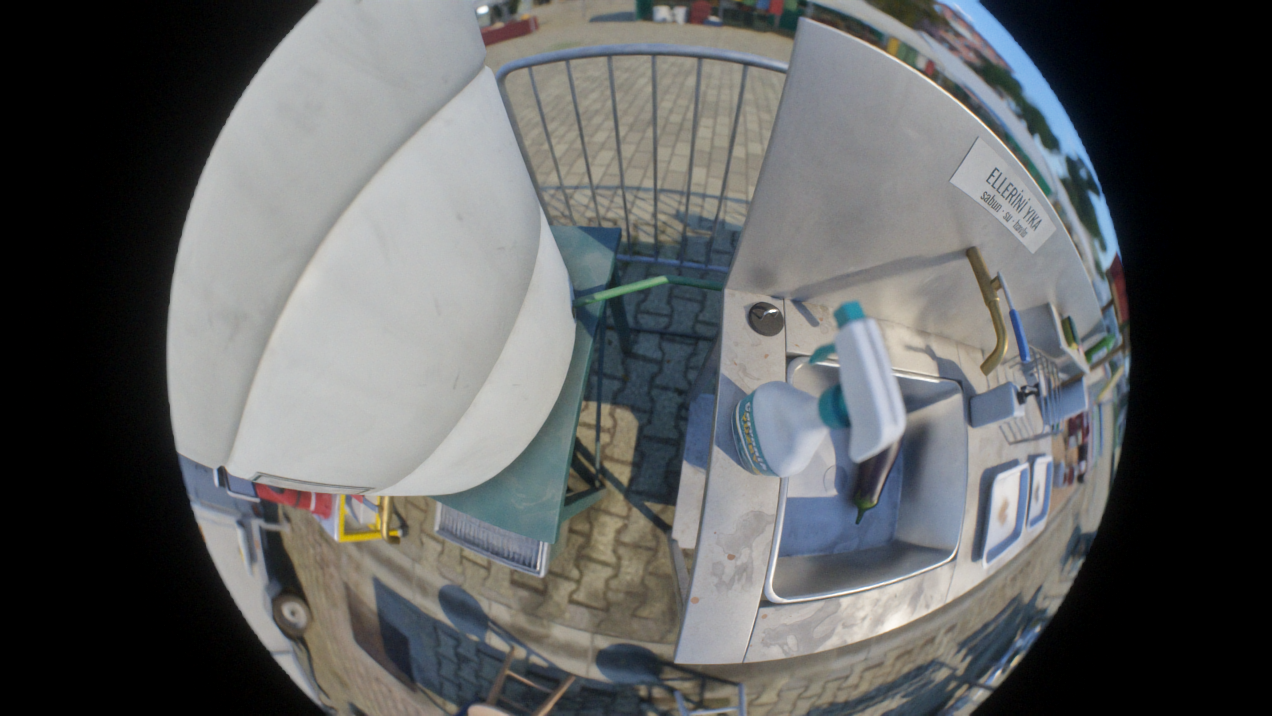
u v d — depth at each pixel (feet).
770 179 0.860
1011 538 0.725
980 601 1.912
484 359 0.965
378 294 0.478
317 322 0.341
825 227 0.989
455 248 0.674
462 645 2.661
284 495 1.243
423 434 0.812
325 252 0.318
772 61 1.466
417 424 0.763
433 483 1.095
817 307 1.499
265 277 0.184
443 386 0.809
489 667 2.534
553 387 1.635
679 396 4.207
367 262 0.420
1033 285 0.612
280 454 0.306
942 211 0.673
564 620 3.053
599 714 2.260
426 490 1.138
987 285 0.653
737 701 2.314
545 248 1.337
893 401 0.441
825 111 0.562
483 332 0.913
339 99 0.164
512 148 0.900
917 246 0.886
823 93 0.510
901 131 0.500
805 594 0.990
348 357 0.447
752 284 1.455
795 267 1.260
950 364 1.348
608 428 4.074
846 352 0.515
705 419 3.436
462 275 0.736
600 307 2.051
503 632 2.886
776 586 1.138
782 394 0.857
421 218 0.522
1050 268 0.433
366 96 0.220
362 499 1.215
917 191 0.662
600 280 2.121
